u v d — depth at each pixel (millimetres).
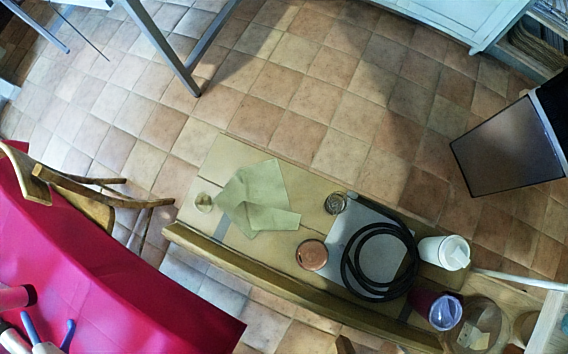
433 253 637
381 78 1358
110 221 831
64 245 522
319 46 1401
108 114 1378
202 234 789
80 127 1374
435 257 626
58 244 509
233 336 592
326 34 1417
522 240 1181
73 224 654
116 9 1534
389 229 765
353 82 1356
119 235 1255
